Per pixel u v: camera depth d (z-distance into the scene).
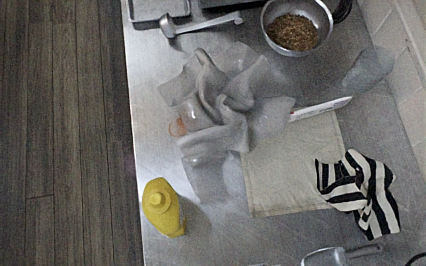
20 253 1.503
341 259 0.657
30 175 1.619
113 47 1.861
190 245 0.667
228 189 0.704
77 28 1.897
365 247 0.654
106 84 1.786
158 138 0.738
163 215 0.533
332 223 0.686
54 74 1.800
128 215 1.567
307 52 0.749
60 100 1.751
